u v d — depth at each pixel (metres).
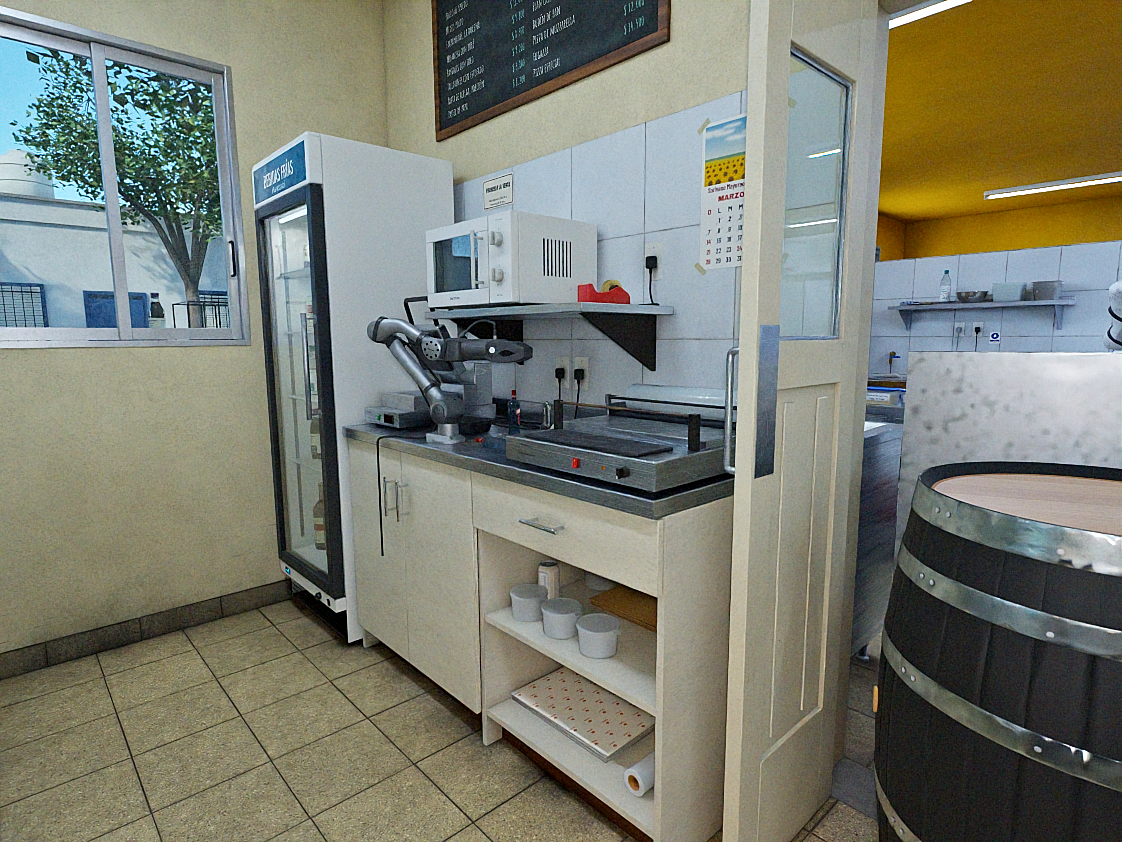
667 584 1.306
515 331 2.402
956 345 5.149
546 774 1.759
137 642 2.538
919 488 1.189
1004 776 0.958
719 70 1.707
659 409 1.768
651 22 1.847
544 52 2.191
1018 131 4.232
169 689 2.196
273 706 2.091
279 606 2.870
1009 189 5.851
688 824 1.456
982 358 1.610
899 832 1.159
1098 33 2.856
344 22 2.871
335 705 2.094
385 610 2.263
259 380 2.771
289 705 2.096
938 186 5.792
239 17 2.581
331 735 1.937
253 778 1.749
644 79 1.895
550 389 2.342
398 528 2.125
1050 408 1.529
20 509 2.259
